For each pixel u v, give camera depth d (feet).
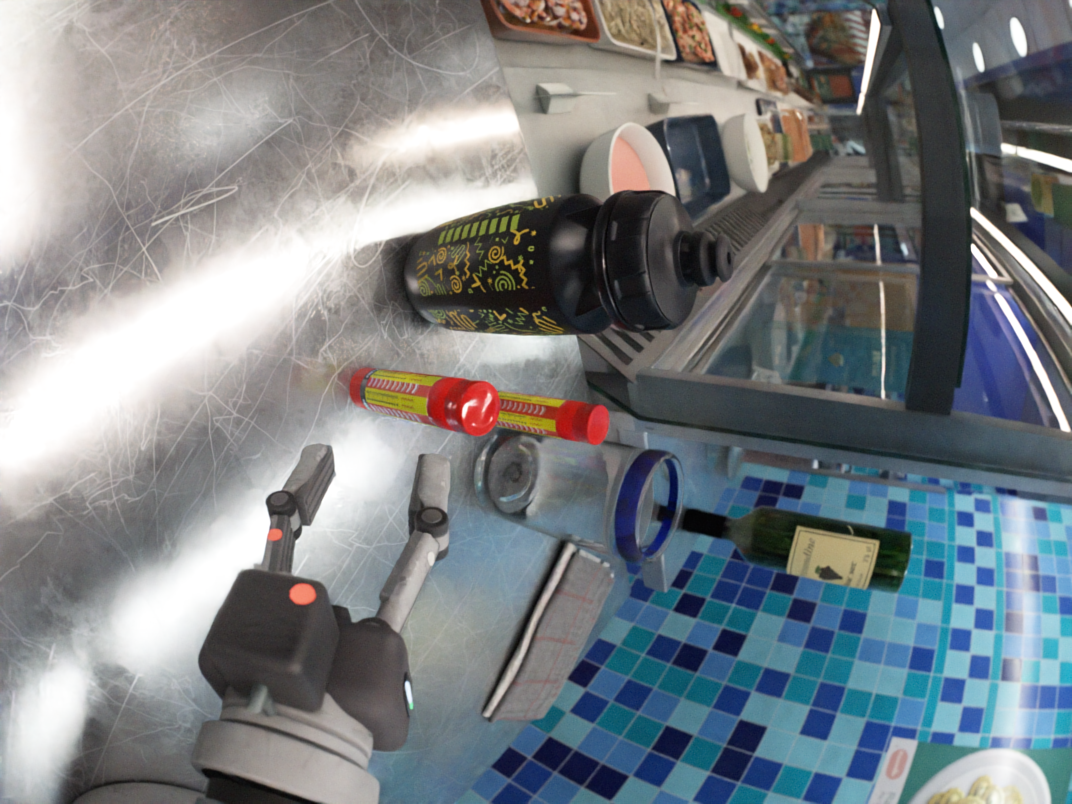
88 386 0.505
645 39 1.786
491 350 1.172
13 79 0.243
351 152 0.812
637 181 1.616
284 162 0.713
